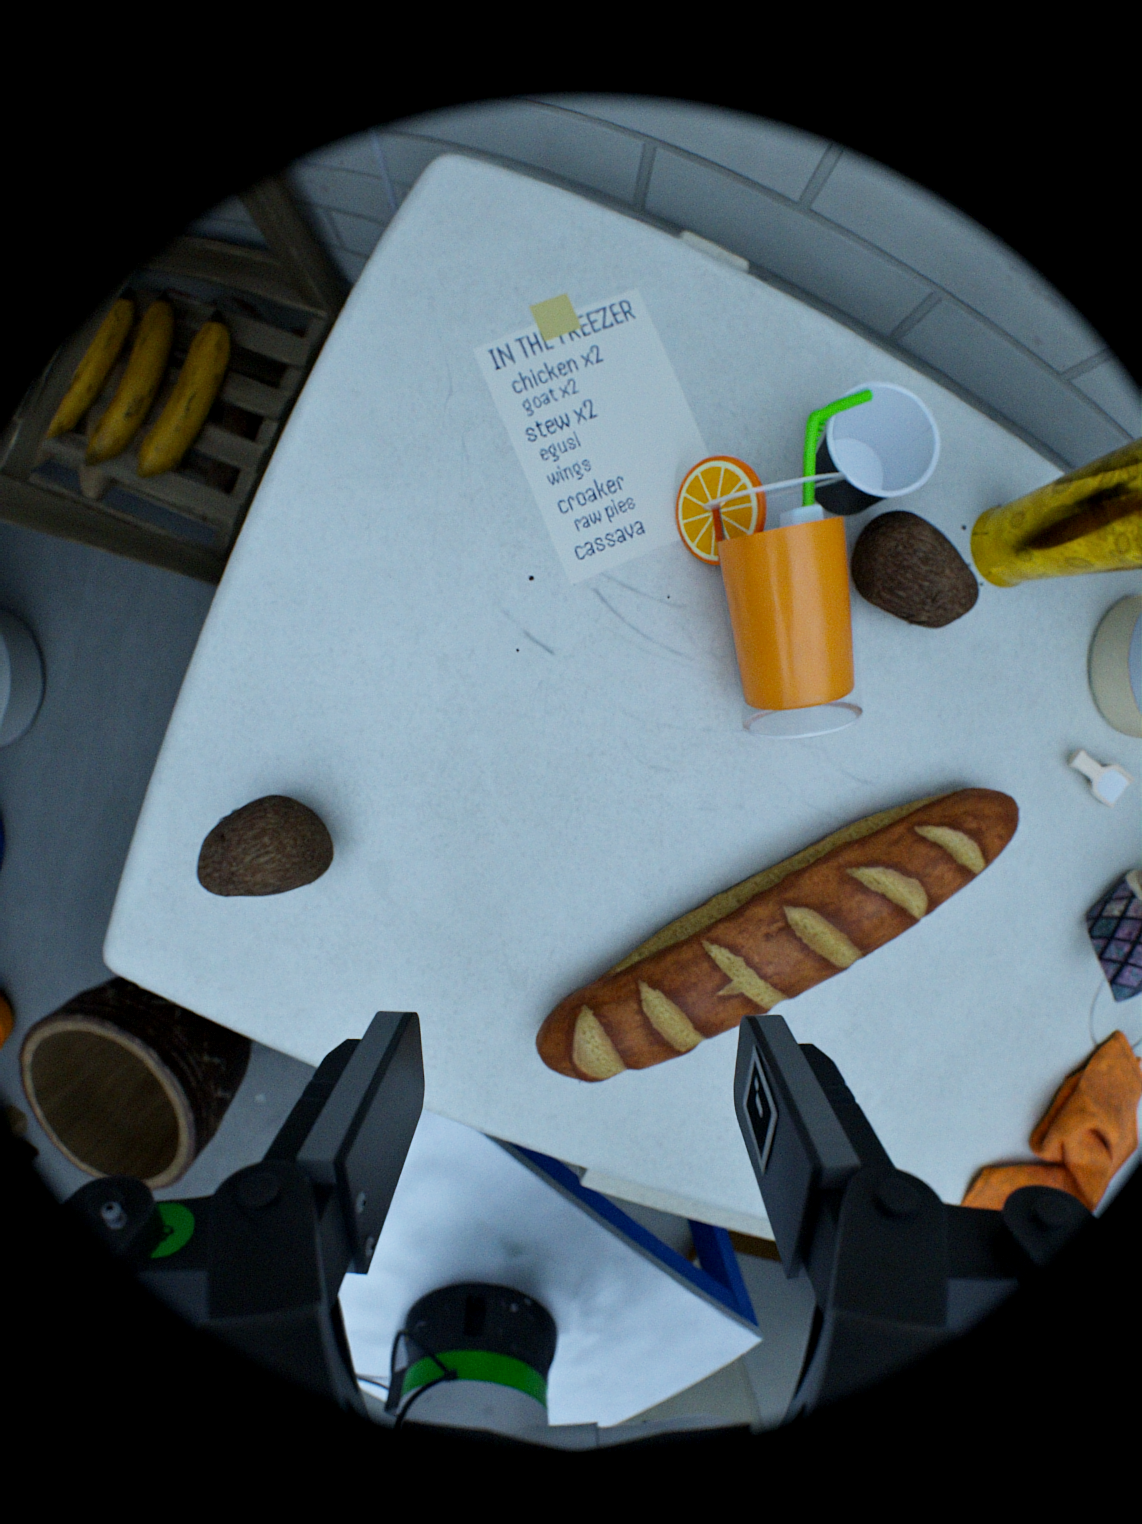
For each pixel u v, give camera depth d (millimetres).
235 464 667
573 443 330
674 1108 388
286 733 343
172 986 359
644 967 340
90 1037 927
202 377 614
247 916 356
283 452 323
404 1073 97
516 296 317
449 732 348
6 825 1158
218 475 946
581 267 316
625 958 356
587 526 336
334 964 362
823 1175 70
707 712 354
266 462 694
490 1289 504
